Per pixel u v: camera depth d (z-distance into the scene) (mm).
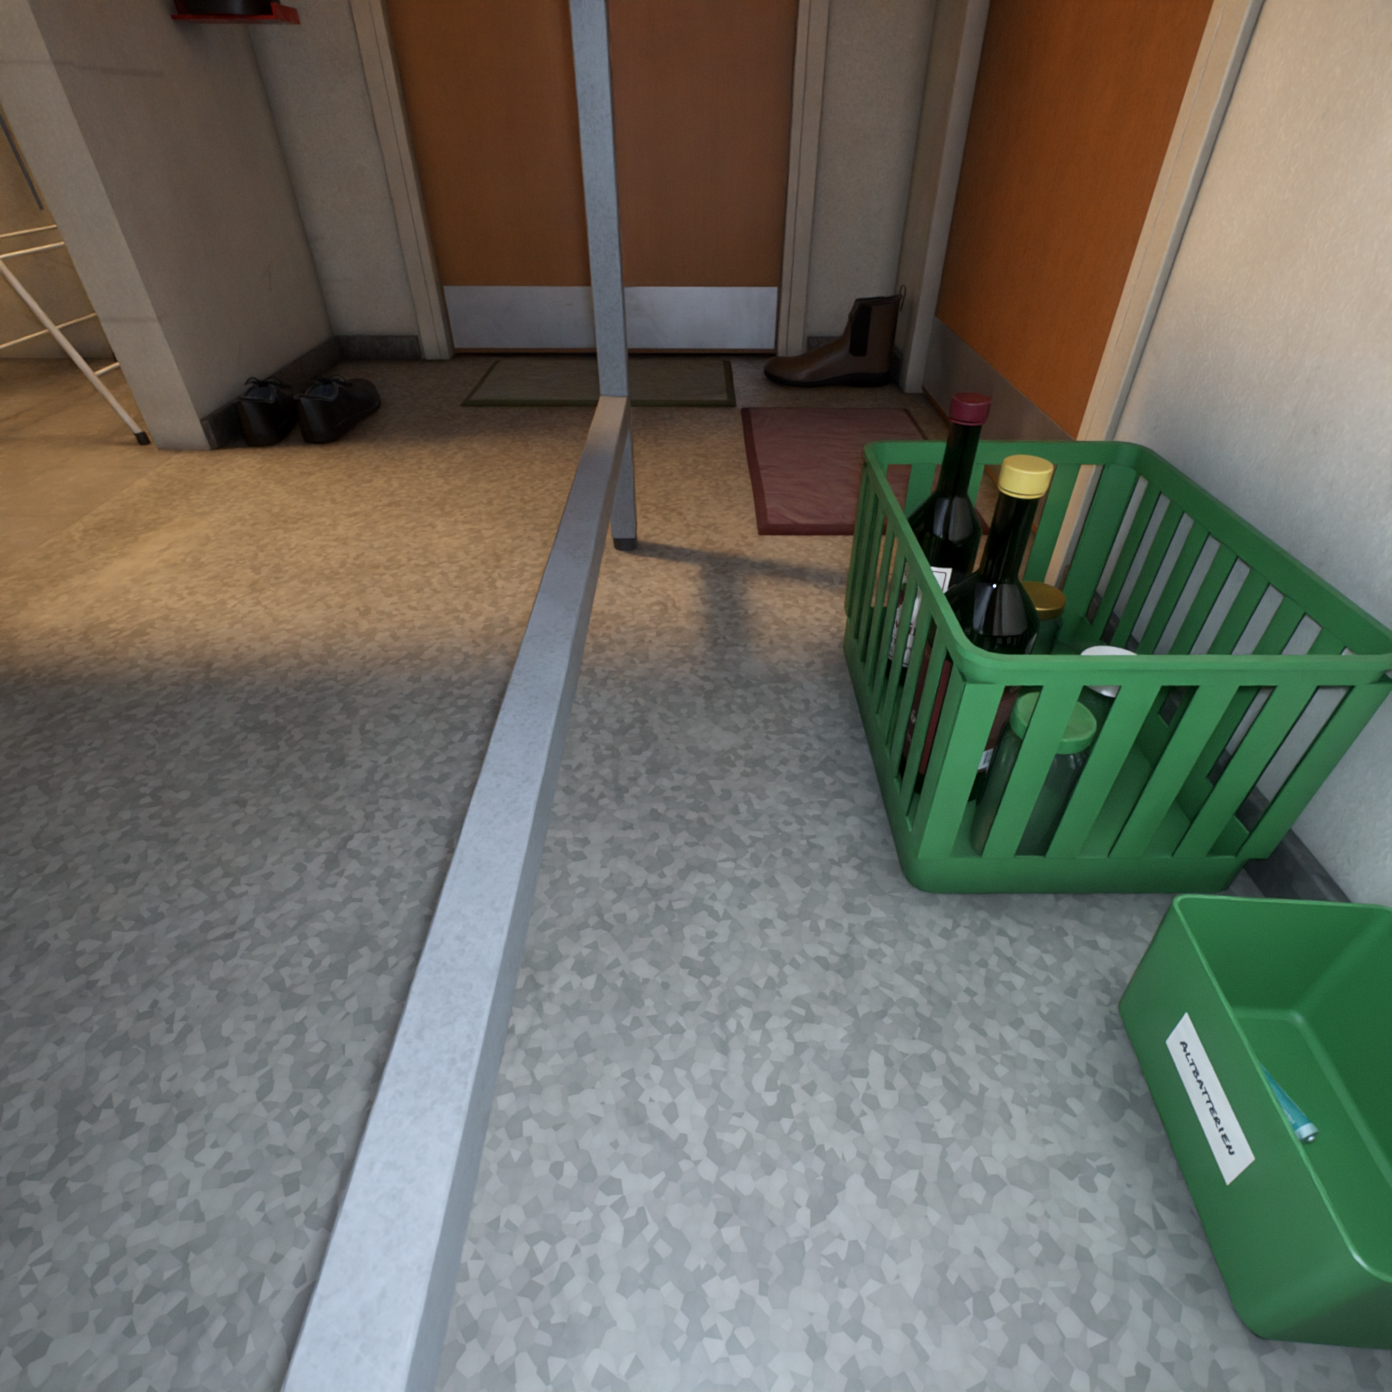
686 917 597
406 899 610
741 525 1156
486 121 1633
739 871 633
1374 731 528
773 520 1147
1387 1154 457
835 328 1872
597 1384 379
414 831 667
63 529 1136
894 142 1640
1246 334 651
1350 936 481
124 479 1288
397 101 1581
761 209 1737
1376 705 489
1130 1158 462
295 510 1192
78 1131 471
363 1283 234
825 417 1530
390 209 1711
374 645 895
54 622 933
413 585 1008
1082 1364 386
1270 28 623
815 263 1783
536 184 1704
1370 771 531
